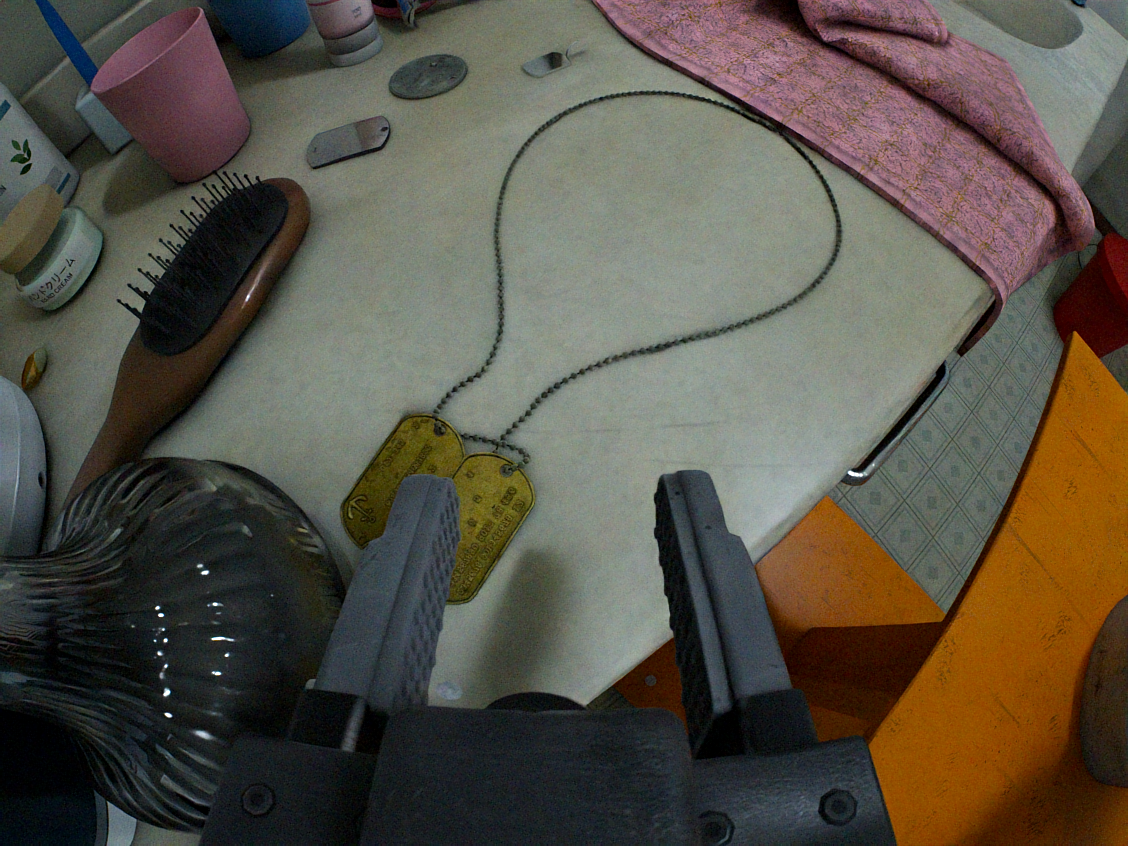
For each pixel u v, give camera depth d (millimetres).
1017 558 242
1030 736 202
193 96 204
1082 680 207
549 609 167
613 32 271
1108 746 164
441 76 260
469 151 237
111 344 217
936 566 868
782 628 851
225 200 205
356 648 75
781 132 230
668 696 828
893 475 939
